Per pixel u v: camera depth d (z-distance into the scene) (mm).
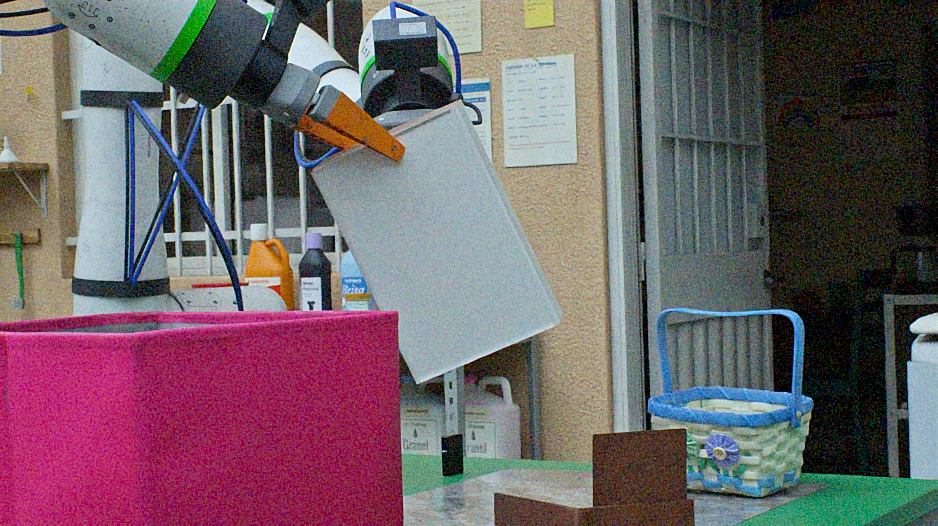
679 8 4508
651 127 4278
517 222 1558
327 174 1535
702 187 4633
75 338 1086
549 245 4261
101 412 1074
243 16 1464
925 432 3042
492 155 4343
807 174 7956
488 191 1525
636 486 1496
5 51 5297
